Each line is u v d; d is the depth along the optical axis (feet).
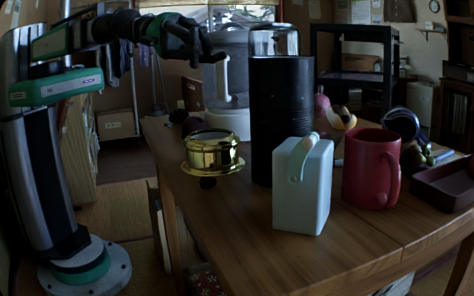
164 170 2.057
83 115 6.613
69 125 6.188
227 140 1.949
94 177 7.483
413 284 3.984
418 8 9.451
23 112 3.621
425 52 9.705
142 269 4.655
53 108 4.139
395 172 1.300
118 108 11.557
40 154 3.959
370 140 1.640
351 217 1.430
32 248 4.039
